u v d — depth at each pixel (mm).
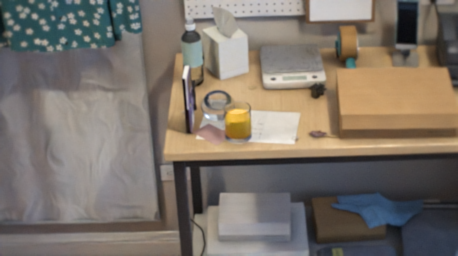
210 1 3177
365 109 2744
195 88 3061
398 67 3114
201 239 3430
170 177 3568
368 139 2768
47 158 3510
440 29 3054
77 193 3605
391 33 3247
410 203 3493
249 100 2983
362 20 3176
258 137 2804
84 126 3432
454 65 2949
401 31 3108
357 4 3145
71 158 3522
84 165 3525
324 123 2851
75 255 3763
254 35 3262
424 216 3427
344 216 3370
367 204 3378
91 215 3650
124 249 3742
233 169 3551
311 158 2792
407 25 3102
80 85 3344
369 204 3376
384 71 2923
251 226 3233
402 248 3330
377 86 2849
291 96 2991
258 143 2779
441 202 3490
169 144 2796
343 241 3372
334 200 3451
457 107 2729
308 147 2749
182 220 2912
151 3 3206
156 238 3714
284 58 3122
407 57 3158
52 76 3339
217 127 2860
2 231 3726
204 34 3106
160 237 3713
